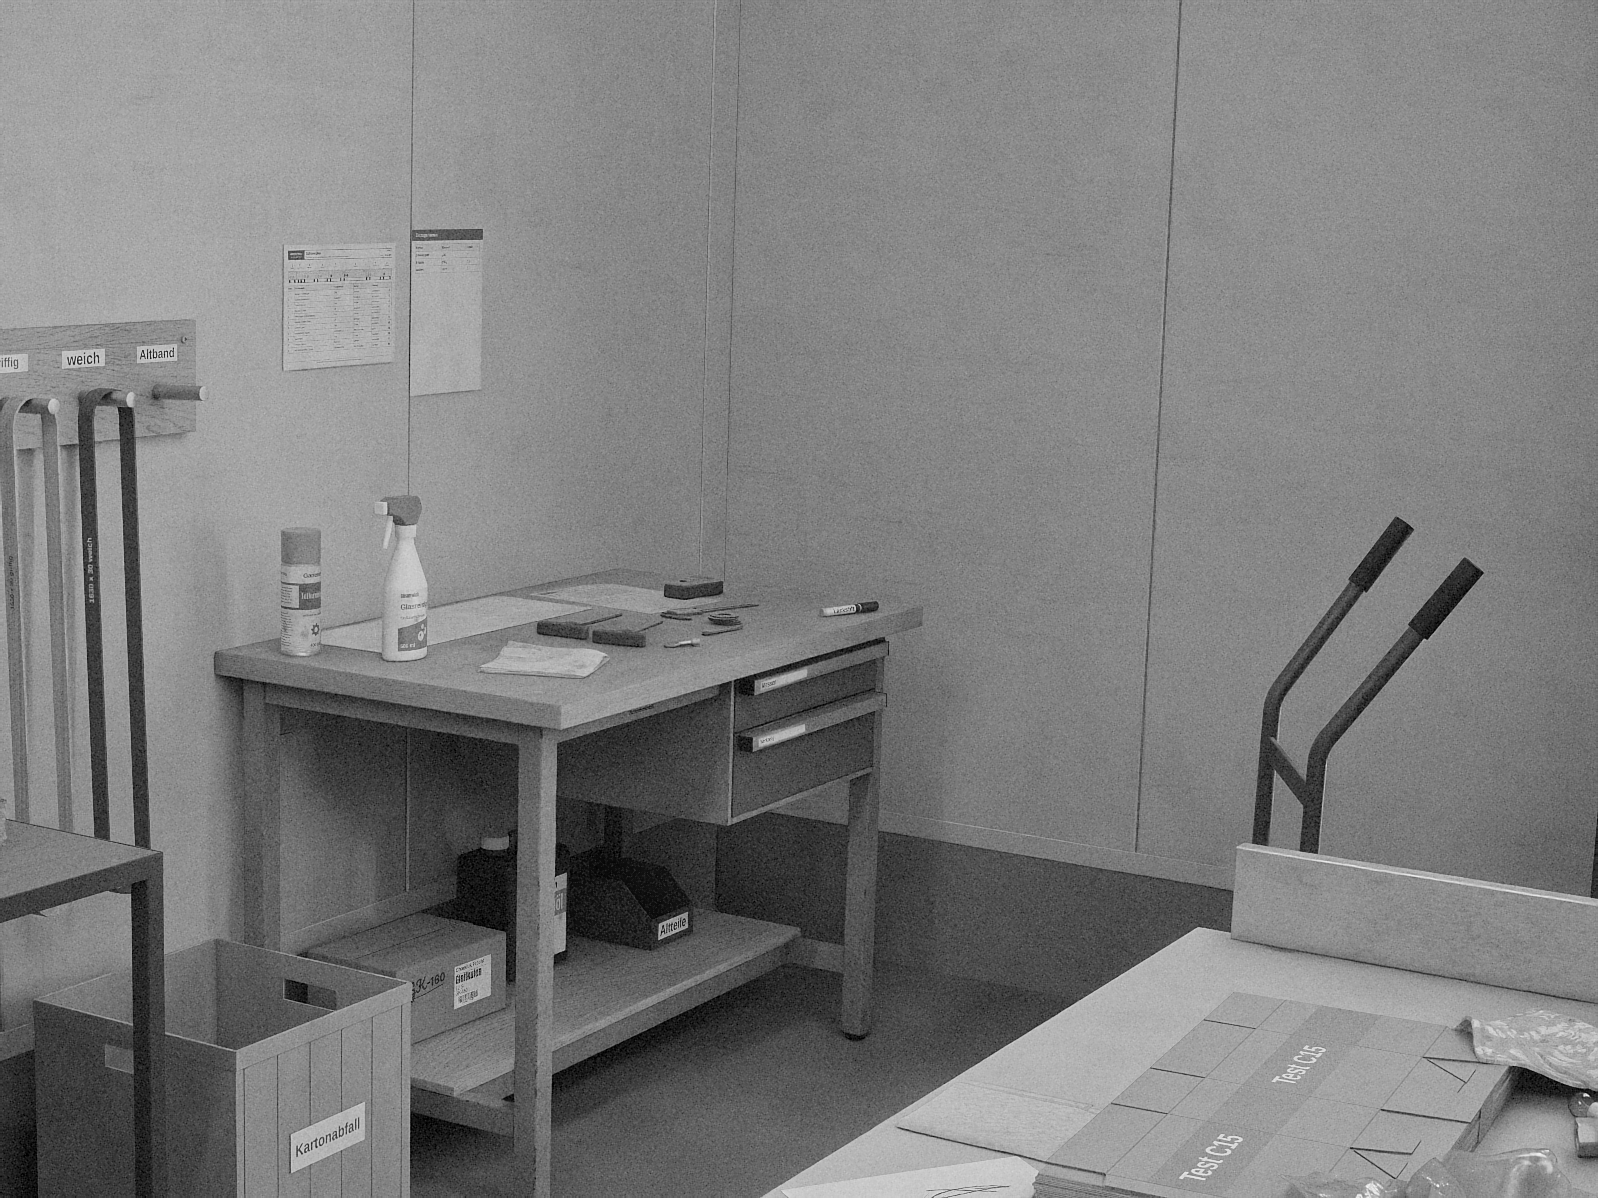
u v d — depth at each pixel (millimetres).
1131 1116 2140
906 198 5469
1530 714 4948
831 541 5658
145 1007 3385
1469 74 4858
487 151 4906
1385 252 4979
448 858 5038
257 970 4263
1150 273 5220
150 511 4243
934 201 5437
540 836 4158
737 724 4616
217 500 4376
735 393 5732
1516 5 4799
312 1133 3934
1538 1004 2591
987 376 5426
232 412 4385
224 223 4319
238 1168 3799
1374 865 2708
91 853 3356
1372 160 4969
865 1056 5107
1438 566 5002
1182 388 5217
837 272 5571
